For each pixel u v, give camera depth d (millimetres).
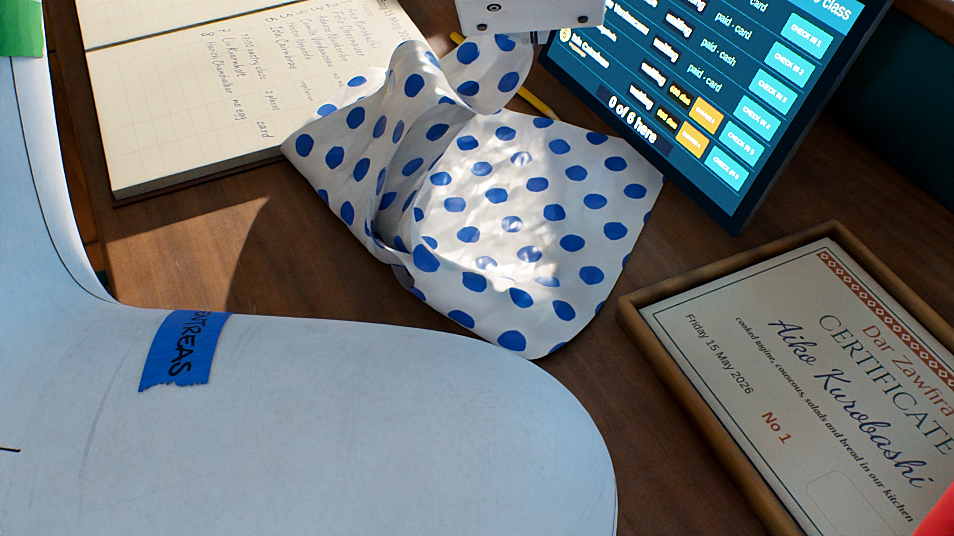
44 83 194
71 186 1391
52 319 180
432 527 152
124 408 164
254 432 159
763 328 512
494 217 605
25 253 181
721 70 562
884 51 604
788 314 519
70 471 159
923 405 473
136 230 610
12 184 178
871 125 638
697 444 476
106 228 612
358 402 162
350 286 566
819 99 506
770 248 553
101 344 176
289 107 686
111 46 763
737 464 446
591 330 534
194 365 170
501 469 156
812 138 659
